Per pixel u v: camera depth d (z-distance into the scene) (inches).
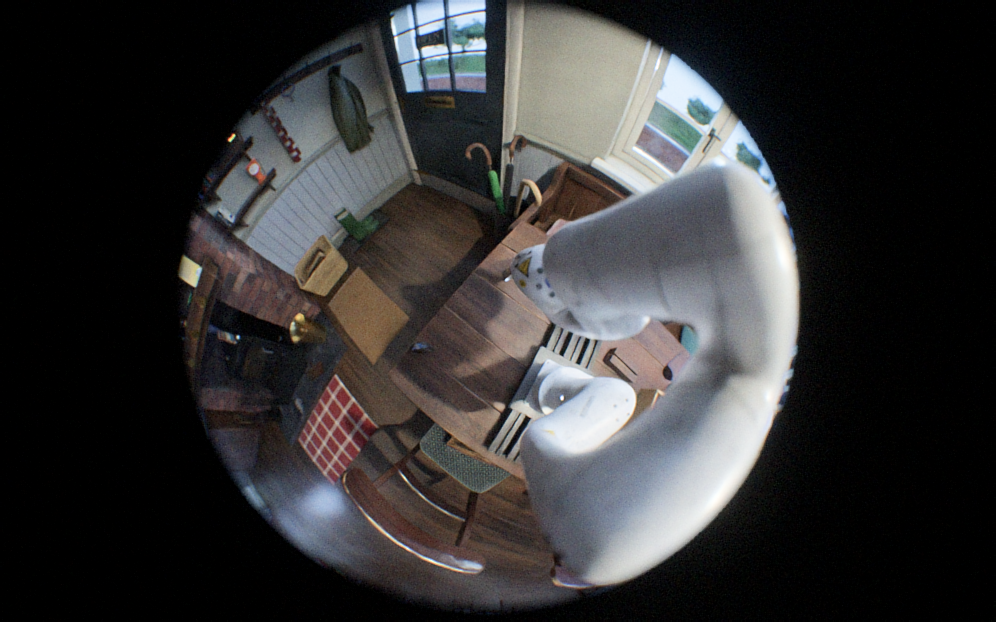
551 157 31.84
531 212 30.67
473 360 20.71
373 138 43.32
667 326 32.81
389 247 60.37
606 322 5.69
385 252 59.77
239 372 23.12
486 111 28.79
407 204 66.88
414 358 20.73
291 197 32.76
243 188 15.13
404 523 11.31
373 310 53.12
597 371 20.03
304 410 41.31
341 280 56.85
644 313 3.46
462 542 11.64
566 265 5.26
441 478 38.30
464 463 24.84
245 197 17.35
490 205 58.27
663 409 2.11
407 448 41.01
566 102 19.12
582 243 4.52
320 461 35.64
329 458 36.74
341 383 45.83
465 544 11.45
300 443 36.85
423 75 23.07
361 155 44.87
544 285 8.63
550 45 9.47
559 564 8.68
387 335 50.80
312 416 41.21
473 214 64.09
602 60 8.29
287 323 40.60
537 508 2.28
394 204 67.31
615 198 27.98
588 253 4.29
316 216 45.53
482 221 62.99
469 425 18.44
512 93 21.67
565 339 21.32
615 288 3.74
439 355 20.87
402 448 40.91
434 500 18.11
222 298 15.45
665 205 2.03
